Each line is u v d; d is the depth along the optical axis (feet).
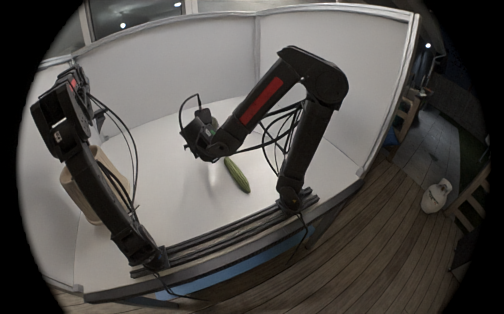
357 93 1.755
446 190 3.629
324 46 1.850
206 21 2.413
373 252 3.736
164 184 1.943
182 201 1.770
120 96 2.523
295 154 1.117
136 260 0.971
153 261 1.046
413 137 8.420
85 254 1.133
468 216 3.620
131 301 1.525
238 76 3.576
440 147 7.810
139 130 2.971
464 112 11.623
